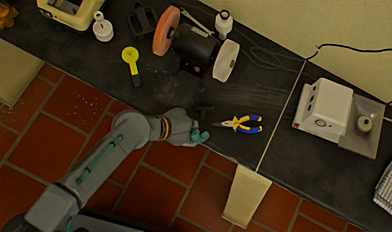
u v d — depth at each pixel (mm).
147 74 1400
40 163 2002
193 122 1148
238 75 1470
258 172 1388
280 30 1472
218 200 2129
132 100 1363
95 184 912
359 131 1402
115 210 2010
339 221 2231
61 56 1356
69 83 2145
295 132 1451
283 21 1425
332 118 1336
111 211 2007
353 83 1550
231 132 1402
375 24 1259
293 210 2196
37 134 2038
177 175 2122
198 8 1509
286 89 1494
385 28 1256
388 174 1409
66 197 859
